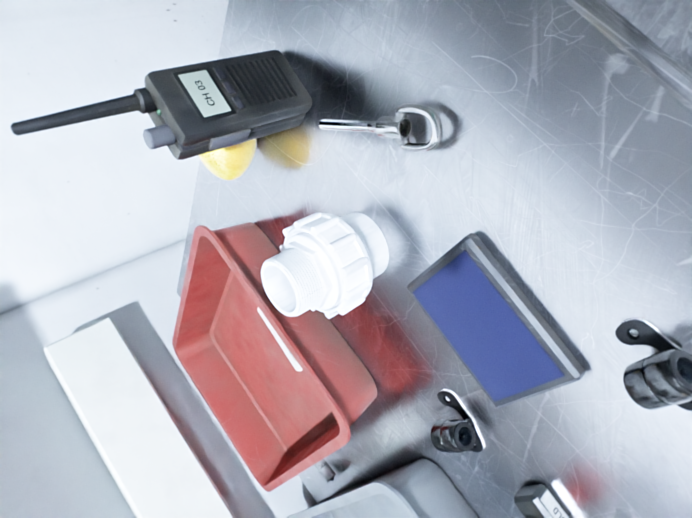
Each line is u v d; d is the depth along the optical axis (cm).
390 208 36.7
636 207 24.0
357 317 45.6
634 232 24.5
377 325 43.8
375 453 53.3
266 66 37.0
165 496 64.1
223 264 58.4
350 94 35.2
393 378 45.2
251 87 35.5
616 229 25.1
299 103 37.2
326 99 37.2
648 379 23.4
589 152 24.7
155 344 79.4
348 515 64.5
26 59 101.3
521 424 35.5
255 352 66.2
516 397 33.2
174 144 33.1
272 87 36.4
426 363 40.8
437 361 39.6
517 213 29.0
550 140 25.9
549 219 27.7
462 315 33.6
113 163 95.1
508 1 24.6
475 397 38.0
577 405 31.2
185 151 33.3
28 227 82.2
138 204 92.2
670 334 25.1
